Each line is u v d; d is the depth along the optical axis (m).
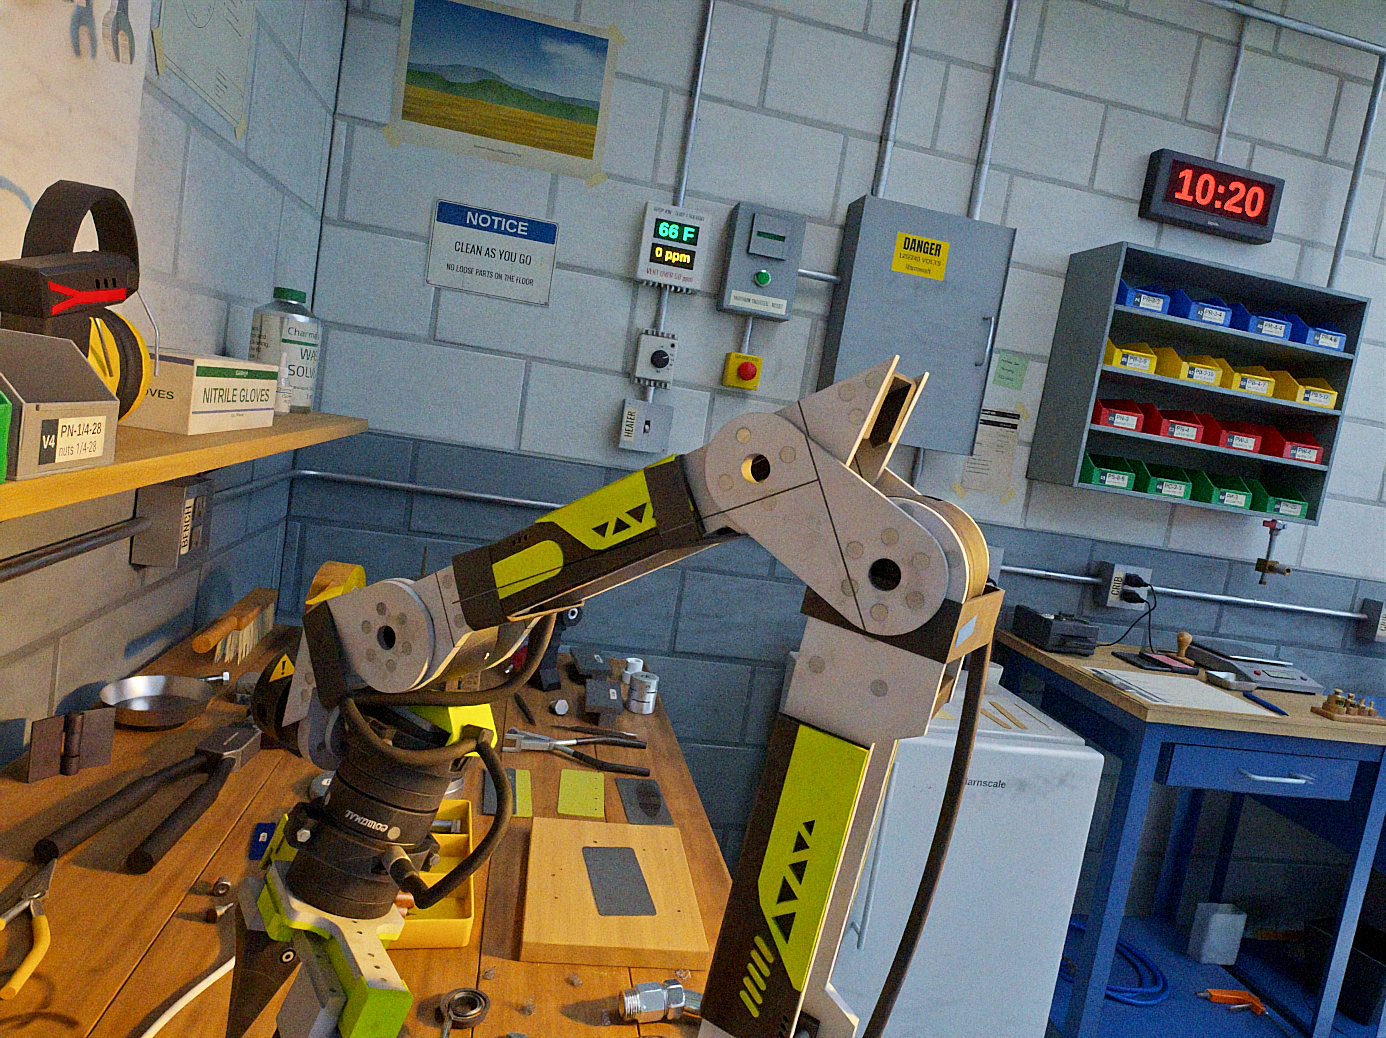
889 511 0.309
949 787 0.373
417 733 0.433
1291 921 2.369
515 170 1.744
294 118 1.437
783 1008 0.332
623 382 1.838
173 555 1.066
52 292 0.538
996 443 2.018
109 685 0.968
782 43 1.810
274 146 1.360
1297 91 2.050
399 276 1.727
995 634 2.085
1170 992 1.904
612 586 0.429
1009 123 1.928
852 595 0.316
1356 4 2.052
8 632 0.823
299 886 0.423
